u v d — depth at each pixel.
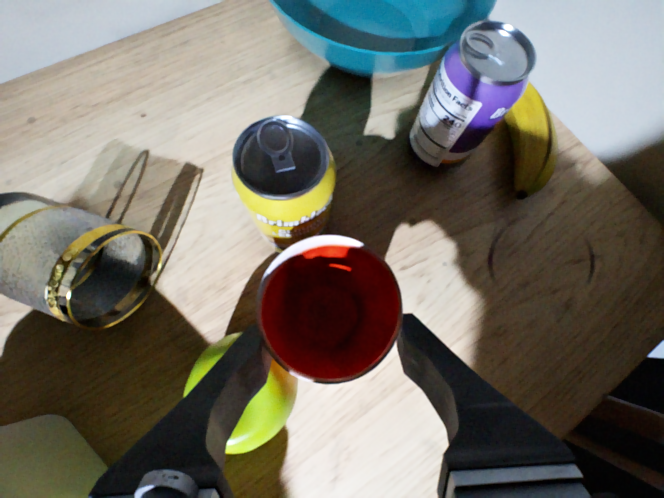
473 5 0.296
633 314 0.271
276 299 0.178
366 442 0.227
